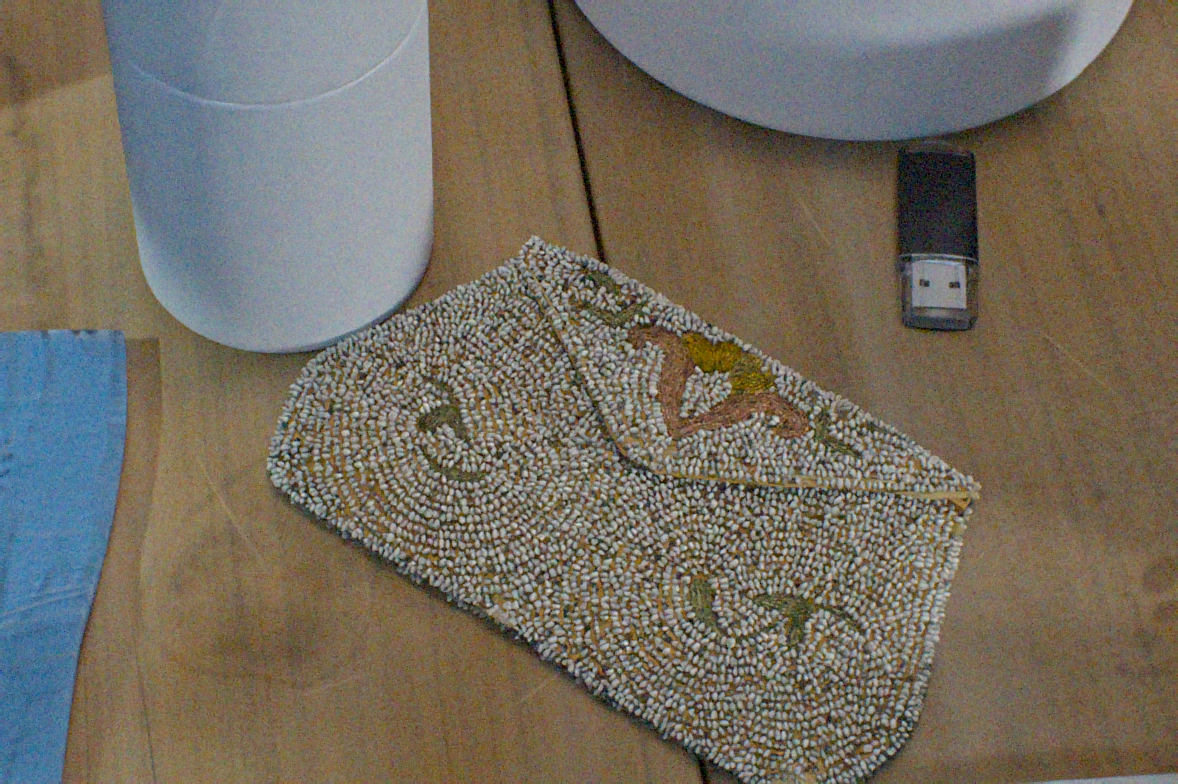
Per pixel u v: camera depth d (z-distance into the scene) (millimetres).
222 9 564
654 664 604
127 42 588
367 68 590
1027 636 616
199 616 615
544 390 640
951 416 648
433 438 631
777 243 674
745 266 670
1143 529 632
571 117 706
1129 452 643
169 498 632
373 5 578
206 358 653
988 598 621
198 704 603
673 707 598
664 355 643
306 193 610
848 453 628
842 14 653
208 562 623
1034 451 643
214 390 648
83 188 680
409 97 612
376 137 608
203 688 606
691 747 597
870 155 690
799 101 678
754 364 641
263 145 596
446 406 636
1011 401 650
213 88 583
